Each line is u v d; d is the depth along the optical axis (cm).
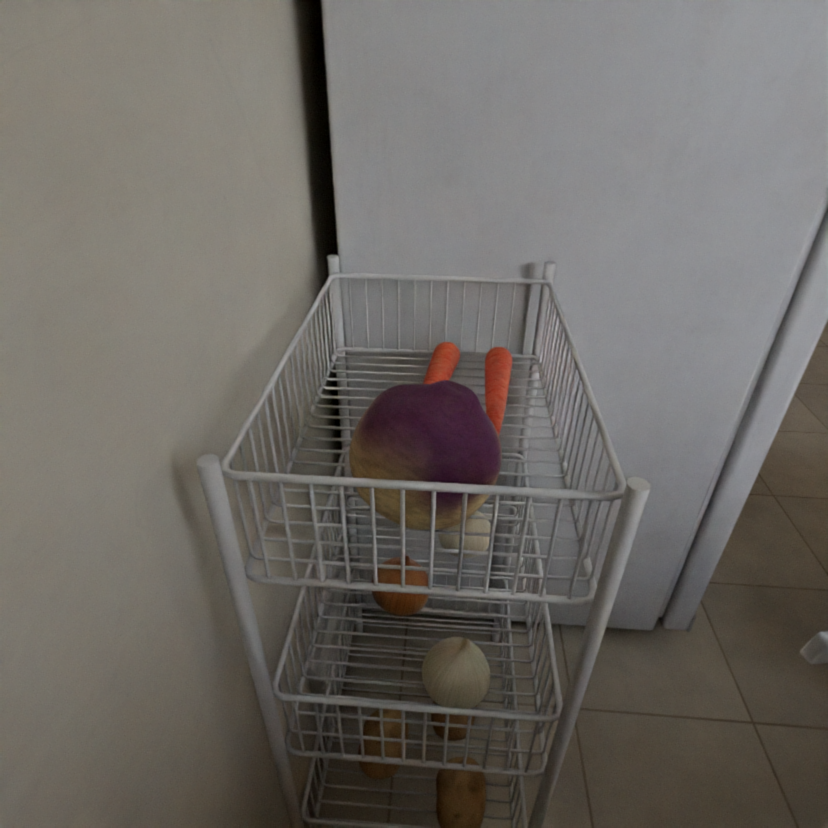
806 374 195.3
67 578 28.0
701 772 88.1
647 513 89.3
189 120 38.4
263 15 51.5
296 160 64.4
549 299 65.3
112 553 31.8
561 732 47.4
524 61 57.4
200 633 44.3
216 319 44.4
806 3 53.0
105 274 29.9
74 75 26.8
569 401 51.8
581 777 87.4
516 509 85.4
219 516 36.2
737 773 88.0
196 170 39.8
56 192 25.9
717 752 90.6
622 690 99.3
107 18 29.0
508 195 64.6
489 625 110.3
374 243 68.9
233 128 45.9
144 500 34.9
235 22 45.3
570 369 52.2
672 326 71.7
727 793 85.7
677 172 61.9
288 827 75.8
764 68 56.1
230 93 45.0
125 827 34.6
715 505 87.5
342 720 94.6
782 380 74.7
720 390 76.2
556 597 40.2
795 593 117.1
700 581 96.8
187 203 38.7
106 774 32.3
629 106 58.8
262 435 44.3
